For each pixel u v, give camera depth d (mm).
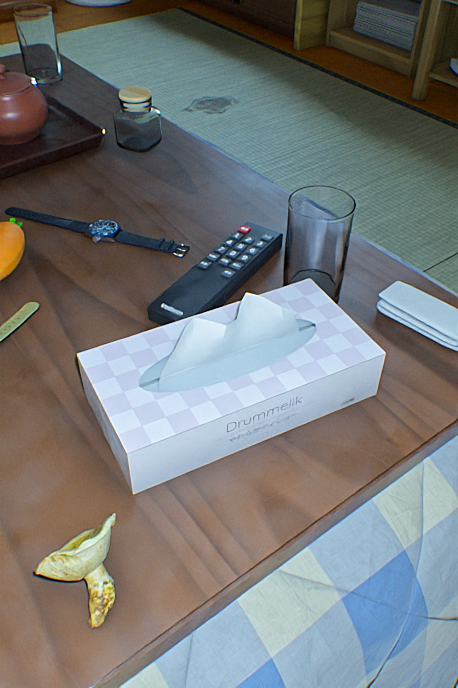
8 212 785
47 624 420
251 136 1911
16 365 595
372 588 502
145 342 545
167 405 492
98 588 419
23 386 575
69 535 467
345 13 2447
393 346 616
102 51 2427
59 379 582
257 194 826
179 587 438
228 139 1895
